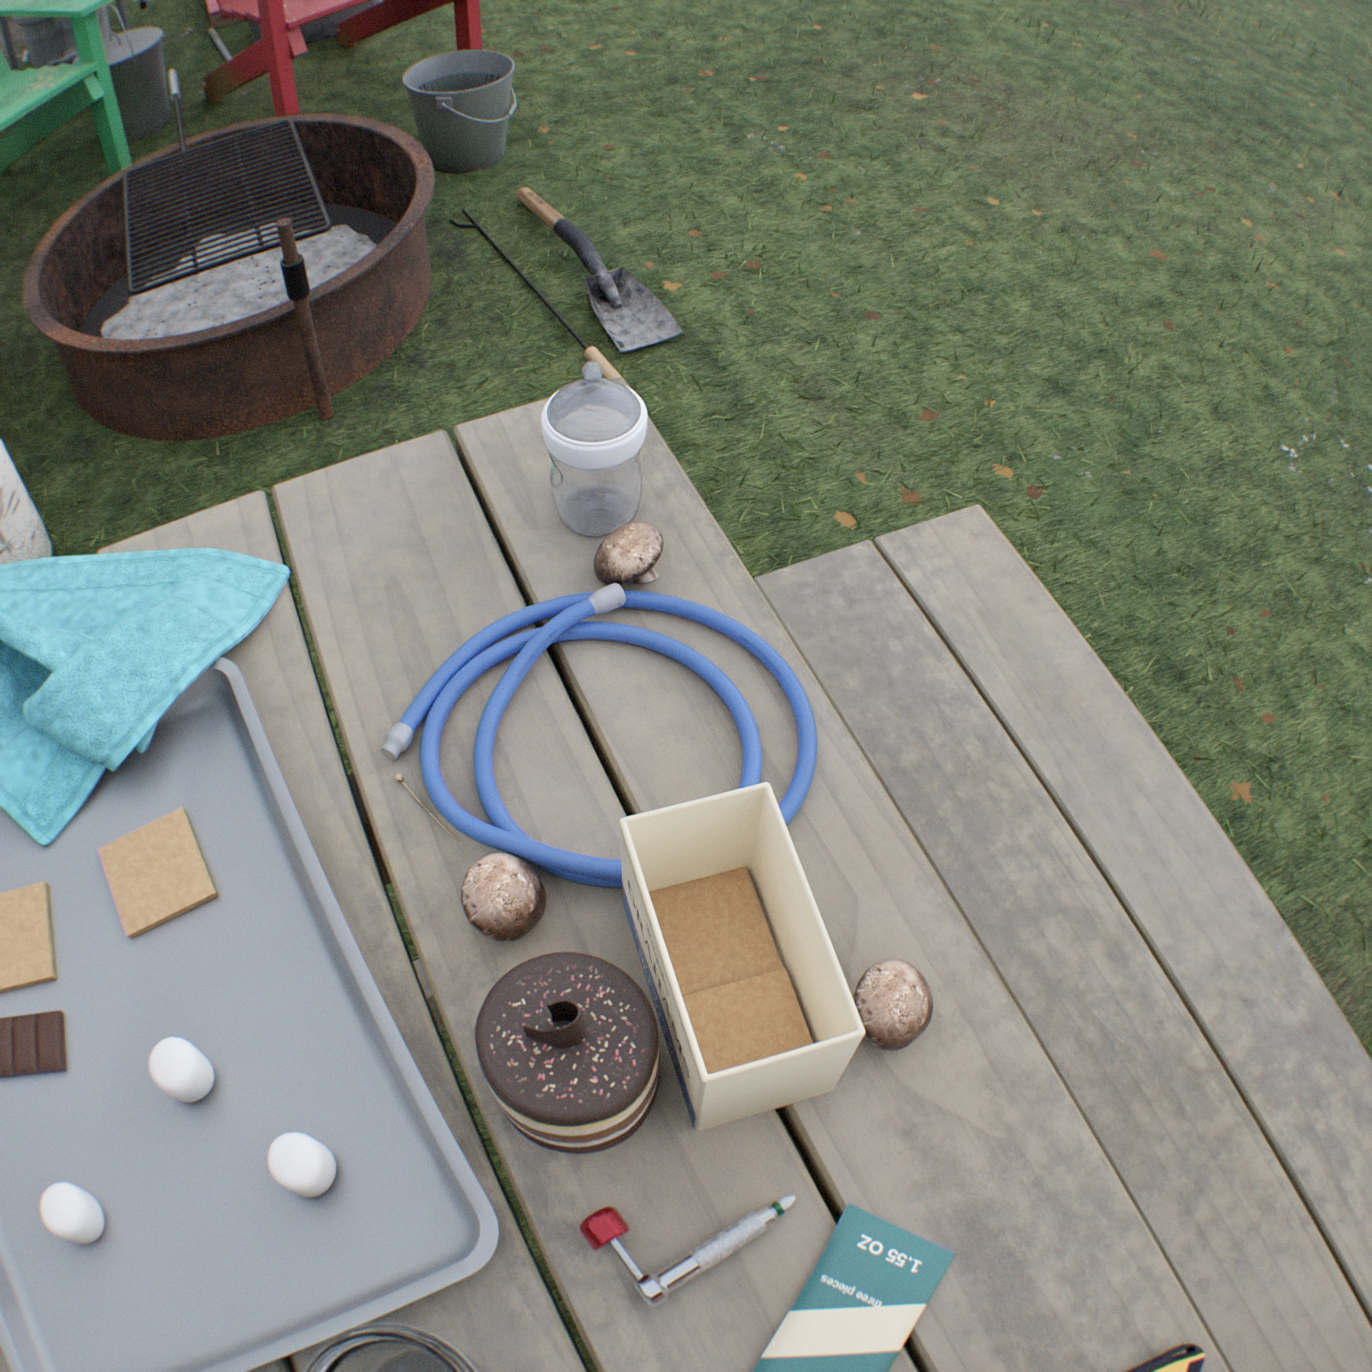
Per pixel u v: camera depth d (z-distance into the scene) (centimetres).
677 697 70.3
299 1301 47.5
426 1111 52.2
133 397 180.9
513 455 82.1
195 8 328.8
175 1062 51.4
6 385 199.8
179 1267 47.7
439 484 80.1
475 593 74.4
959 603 116.0
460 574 75.3
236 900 60.4
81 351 175.1
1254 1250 77.2
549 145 253.1
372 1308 45.9
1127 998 91.2
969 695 109.3
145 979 57.0
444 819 64.6
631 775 66.9
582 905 61.9
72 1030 54.7
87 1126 51.5
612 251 225.1
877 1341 47.4
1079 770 104.7
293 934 59.5
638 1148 54.1
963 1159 54.1
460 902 61.6
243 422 189.1
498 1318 48.3
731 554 77.2
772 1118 55.3
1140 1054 88.1
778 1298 49.6
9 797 60.9
